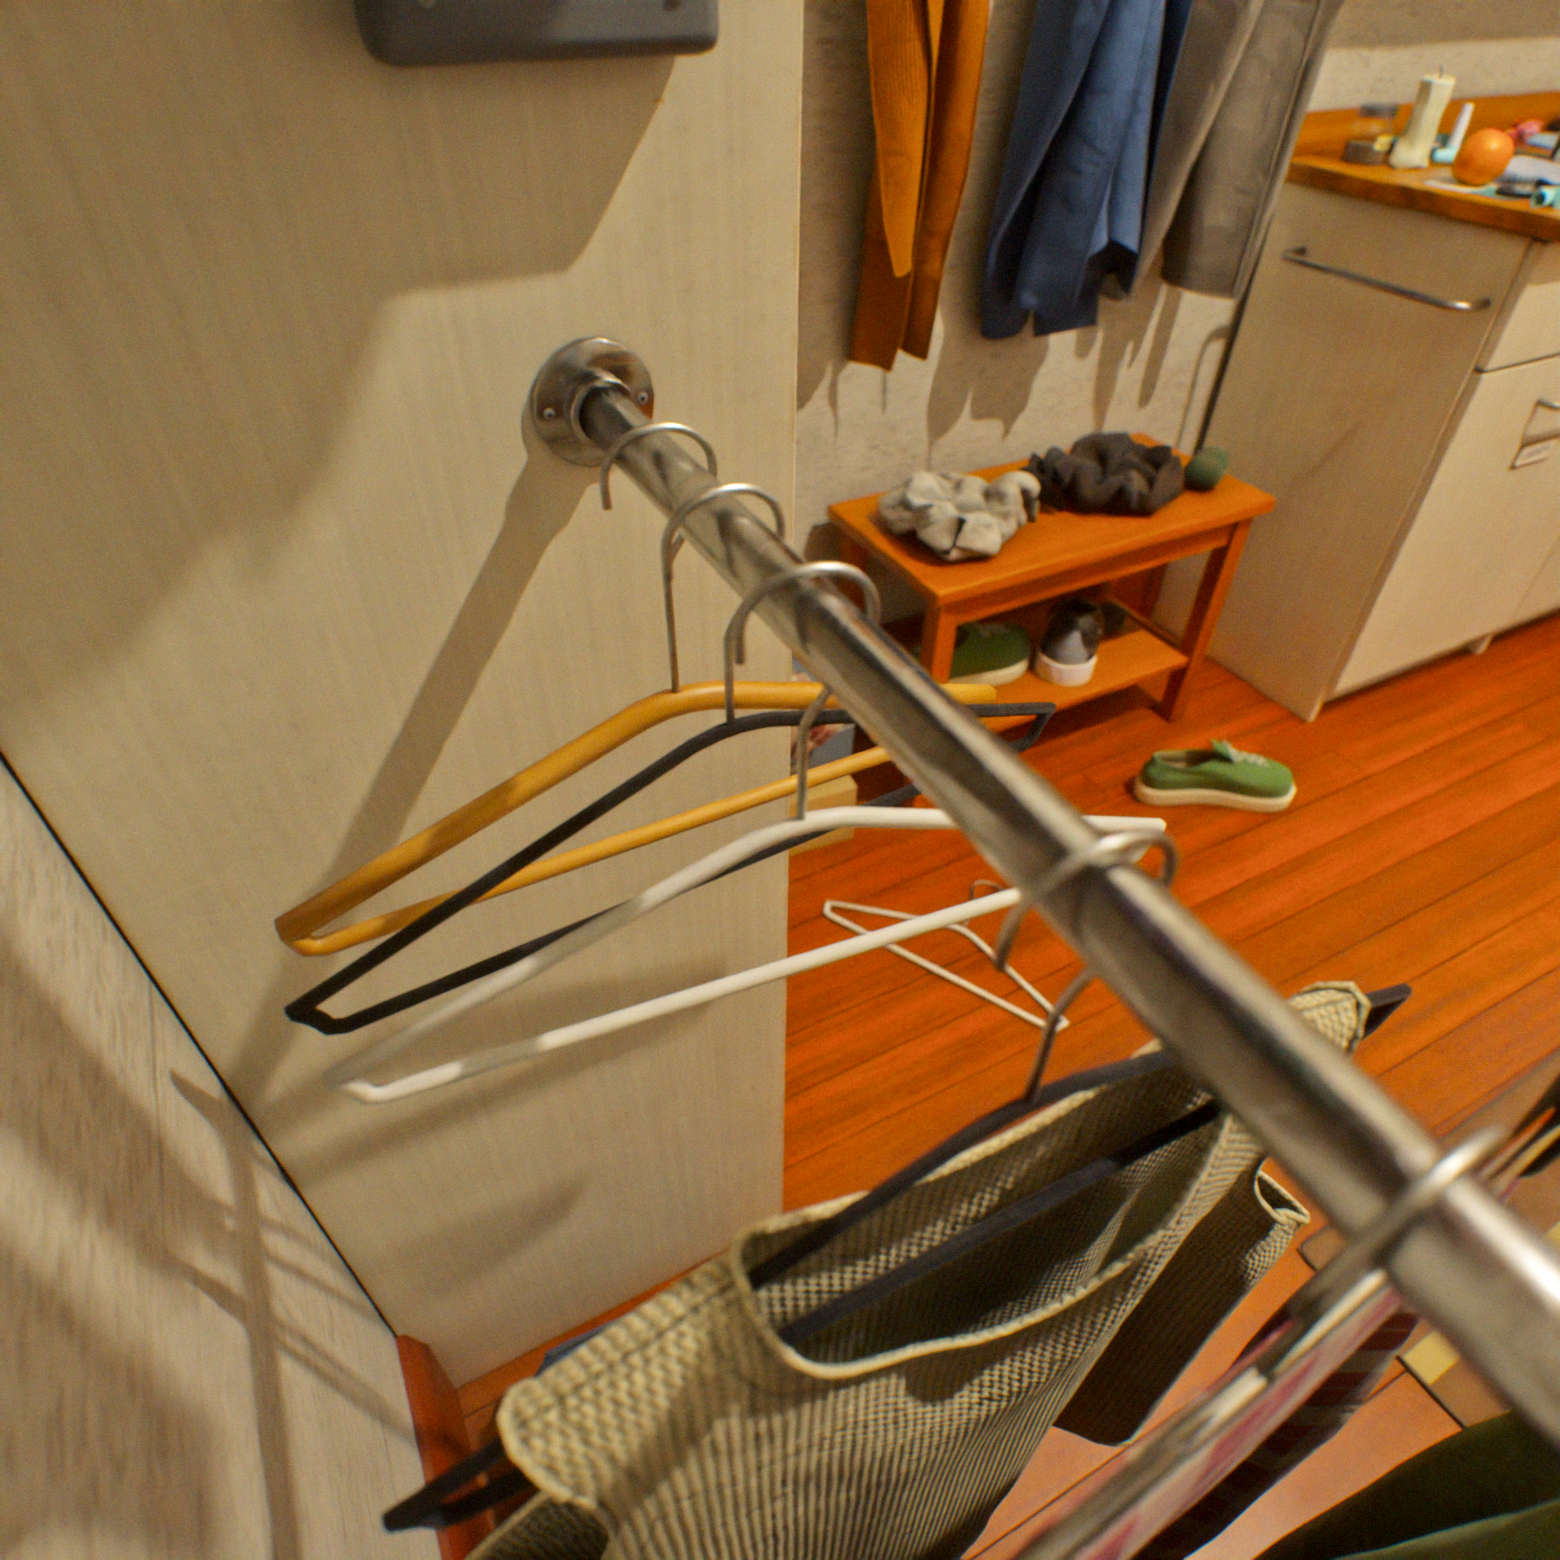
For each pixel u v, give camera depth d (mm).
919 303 1379
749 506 537
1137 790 1690
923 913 1499
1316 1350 262
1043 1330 419
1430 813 1677
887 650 286
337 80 349
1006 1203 401
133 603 420
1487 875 1569
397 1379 839
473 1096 732
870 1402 373
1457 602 1812
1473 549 1718
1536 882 1558
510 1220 861
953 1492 542
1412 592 1707
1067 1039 1332
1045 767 1760
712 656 588
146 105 330
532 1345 1029
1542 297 1372
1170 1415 997
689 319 460
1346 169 1499
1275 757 1789
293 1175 690
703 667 590
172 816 487
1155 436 1837
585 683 556
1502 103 1725
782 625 315
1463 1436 455
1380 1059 1312
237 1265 522
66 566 400
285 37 336
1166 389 1778
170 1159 476
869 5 1093
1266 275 1663
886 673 279
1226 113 1343
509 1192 833
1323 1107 178
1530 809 1687
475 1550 405
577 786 599
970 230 1406
